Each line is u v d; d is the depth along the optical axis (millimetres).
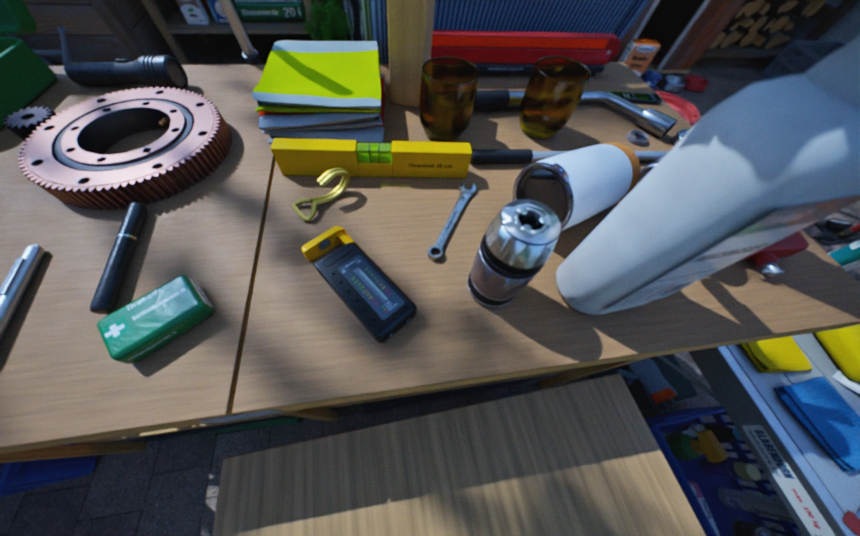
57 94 421
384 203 343
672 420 782
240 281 279
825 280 319
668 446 747
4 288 246
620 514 333
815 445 468
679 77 2132
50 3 1395
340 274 266
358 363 245
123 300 262
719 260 191
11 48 385
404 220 331
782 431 476
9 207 310
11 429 207
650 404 930
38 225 300
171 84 422
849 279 322
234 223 315
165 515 749
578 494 341
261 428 863
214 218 317
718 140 138
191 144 334
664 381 933
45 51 1442
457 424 372
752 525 762
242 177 353
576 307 267
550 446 365
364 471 341
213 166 356
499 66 499
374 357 248
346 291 257
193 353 241
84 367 231
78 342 241
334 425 877
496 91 439
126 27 1530
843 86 117
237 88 456
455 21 485
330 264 270
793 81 126
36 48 1530
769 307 297
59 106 406
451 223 326
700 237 162
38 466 665
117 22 1479
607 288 229
